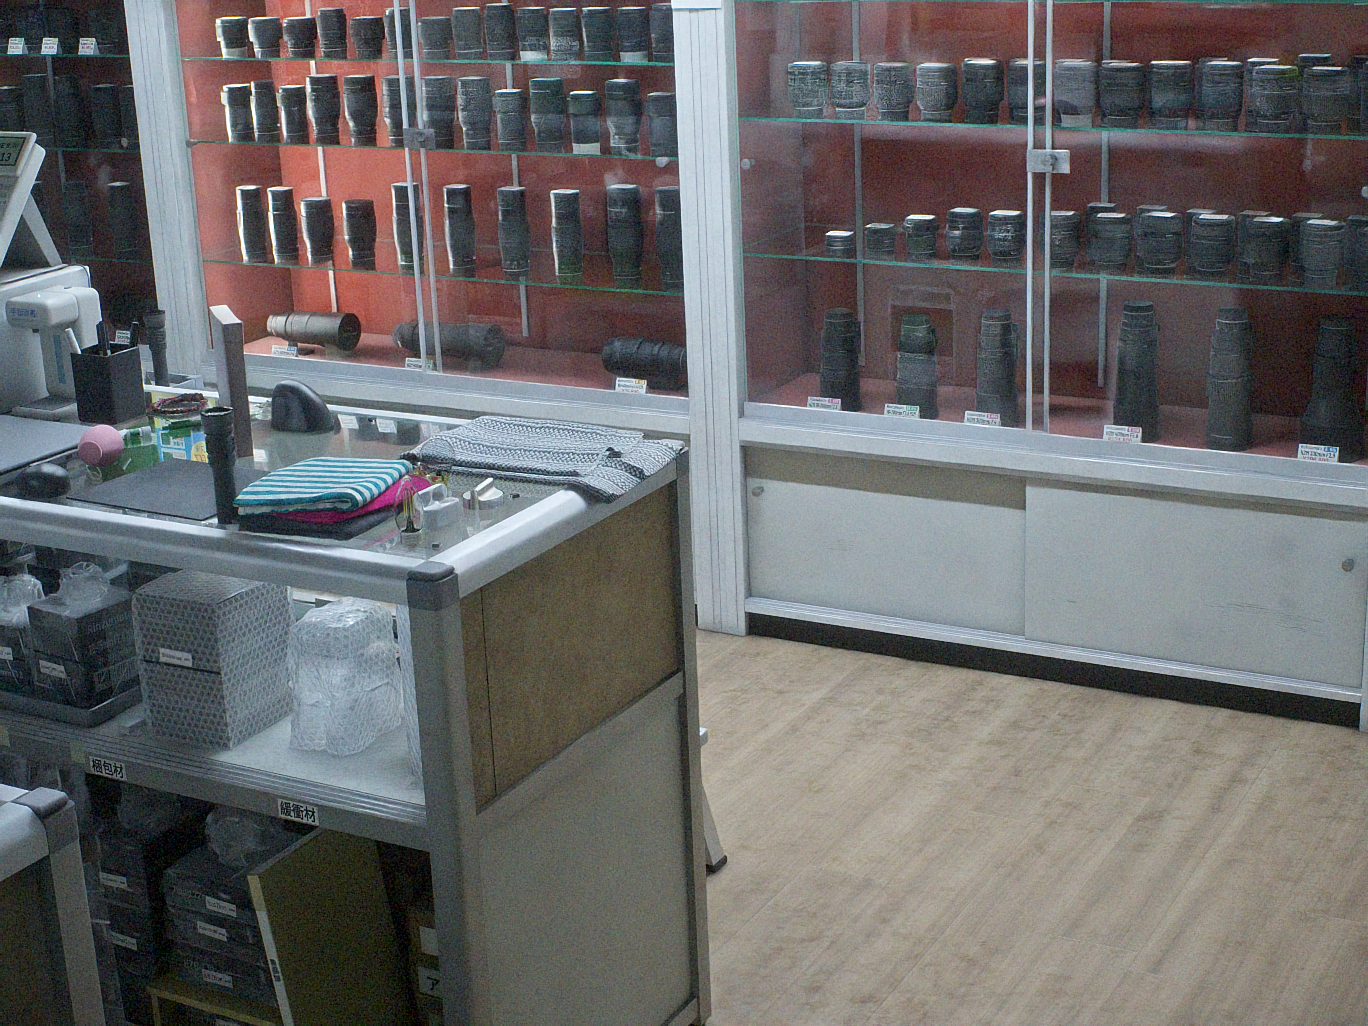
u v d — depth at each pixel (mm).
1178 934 3424
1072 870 3650
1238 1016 3181
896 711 4339
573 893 2807
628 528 2826
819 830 3838
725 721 4326
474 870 2568
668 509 2916
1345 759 4026
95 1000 1954
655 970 3035
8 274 3276
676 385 4892
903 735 4223
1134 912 3500
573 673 2742
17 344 3236
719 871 3702
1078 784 3974
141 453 5005
